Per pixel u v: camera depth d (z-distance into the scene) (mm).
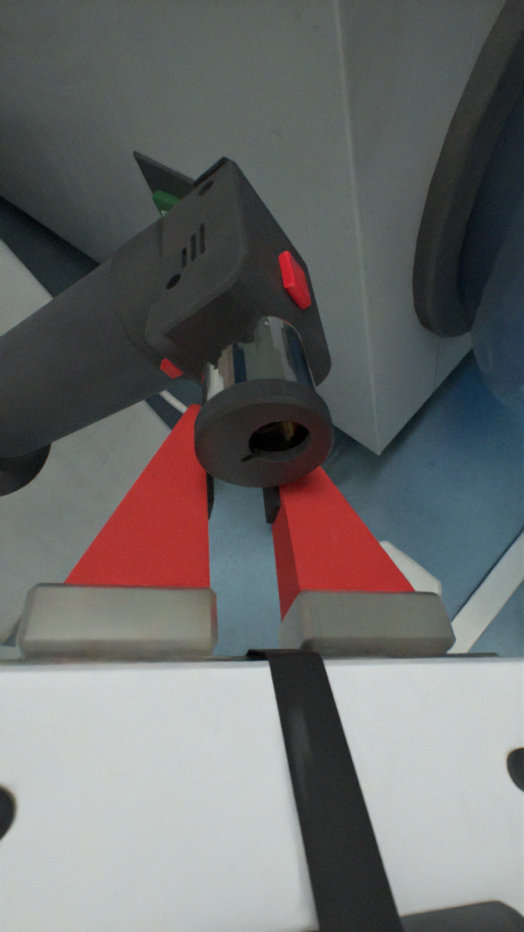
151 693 69
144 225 391
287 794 65
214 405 91
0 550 336
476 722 78
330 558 104
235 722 69
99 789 60
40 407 162
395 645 93
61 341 145
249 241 105
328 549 106
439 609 99
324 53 157
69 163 403
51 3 244
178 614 85
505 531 470
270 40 168
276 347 99
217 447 96
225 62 191
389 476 518
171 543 97
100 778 61
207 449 96
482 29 198
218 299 101
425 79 190
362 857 55
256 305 104
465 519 483
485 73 205
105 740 63
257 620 492
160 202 312
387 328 292
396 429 416
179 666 73
